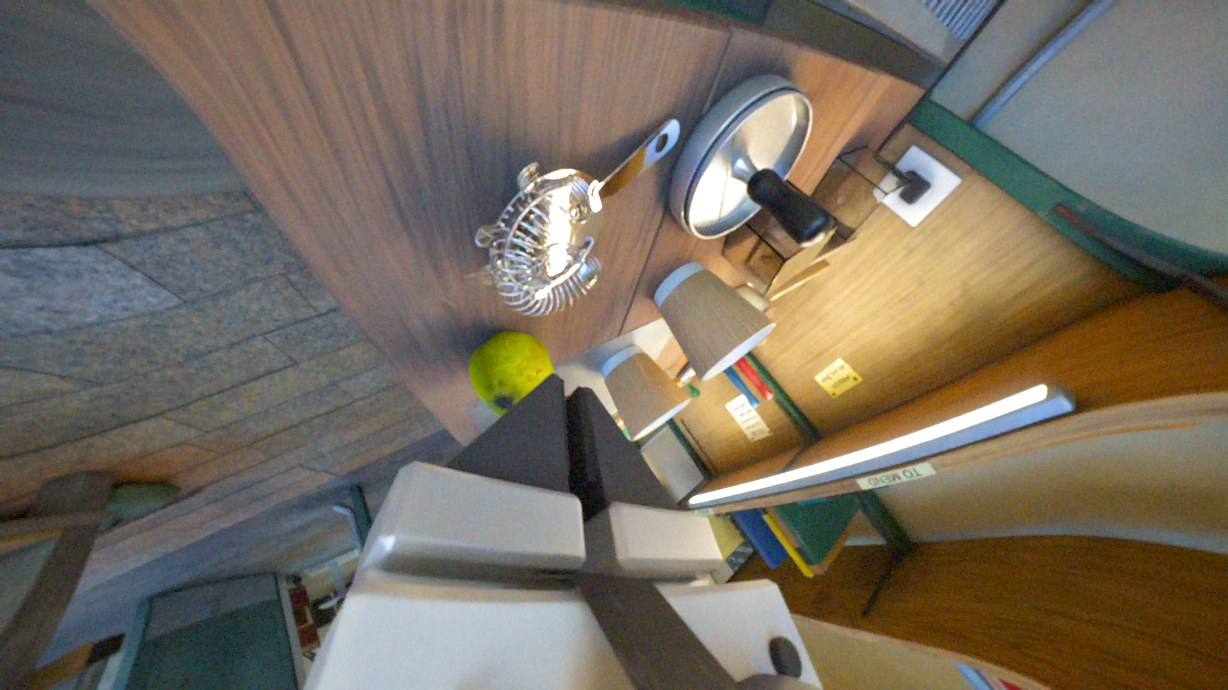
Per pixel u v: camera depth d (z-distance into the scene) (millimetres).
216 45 65
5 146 135
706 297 320
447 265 171
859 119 301
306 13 70
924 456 325
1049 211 286
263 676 2003
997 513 464
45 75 127
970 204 357
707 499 805
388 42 86
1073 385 229
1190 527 311
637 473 70
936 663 645
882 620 473
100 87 133
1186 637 262
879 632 455
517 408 62
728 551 968
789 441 789
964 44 297
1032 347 332
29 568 746
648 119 169
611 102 149
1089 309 292
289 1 67
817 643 1054
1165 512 318
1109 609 292
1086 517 368
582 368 418
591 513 60
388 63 91
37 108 131
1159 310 230
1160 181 257
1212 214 247
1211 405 159
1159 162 255
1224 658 250
